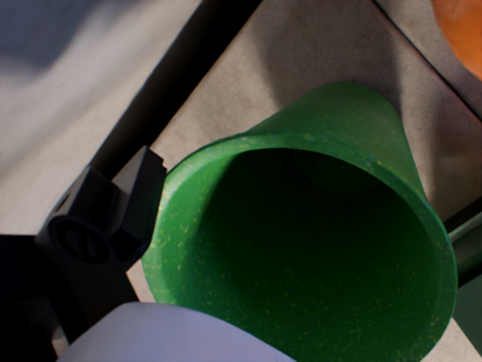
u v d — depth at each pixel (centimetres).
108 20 14.1
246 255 18.2
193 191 14.4
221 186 16.6
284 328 17.4
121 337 6.2
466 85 20.4
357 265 19.4
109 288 8.4
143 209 10.3
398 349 15.2
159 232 13.7
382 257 18.9
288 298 18.3
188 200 14.4
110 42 15.6
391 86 20.8
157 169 11.9
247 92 21.8
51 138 17.7
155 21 18.0
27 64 11.7
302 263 19.7
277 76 21.2
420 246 16.2
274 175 20.8
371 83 20.9
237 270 17.7
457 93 20.9
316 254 20.2
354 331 17.0
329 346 16.9
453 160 22.2
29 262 8.2
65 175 24.1
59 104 15.8
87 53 14.6
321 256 20.1
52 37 11.8
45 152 18.4
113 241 9.4
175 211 13.9
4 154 14.9
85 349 6.2
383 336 16.1
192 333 6.9
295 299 18.4
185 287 15.4
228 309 16.7
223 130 22.9
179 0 18.7
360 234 20.7
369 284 18.3
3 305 7.6
